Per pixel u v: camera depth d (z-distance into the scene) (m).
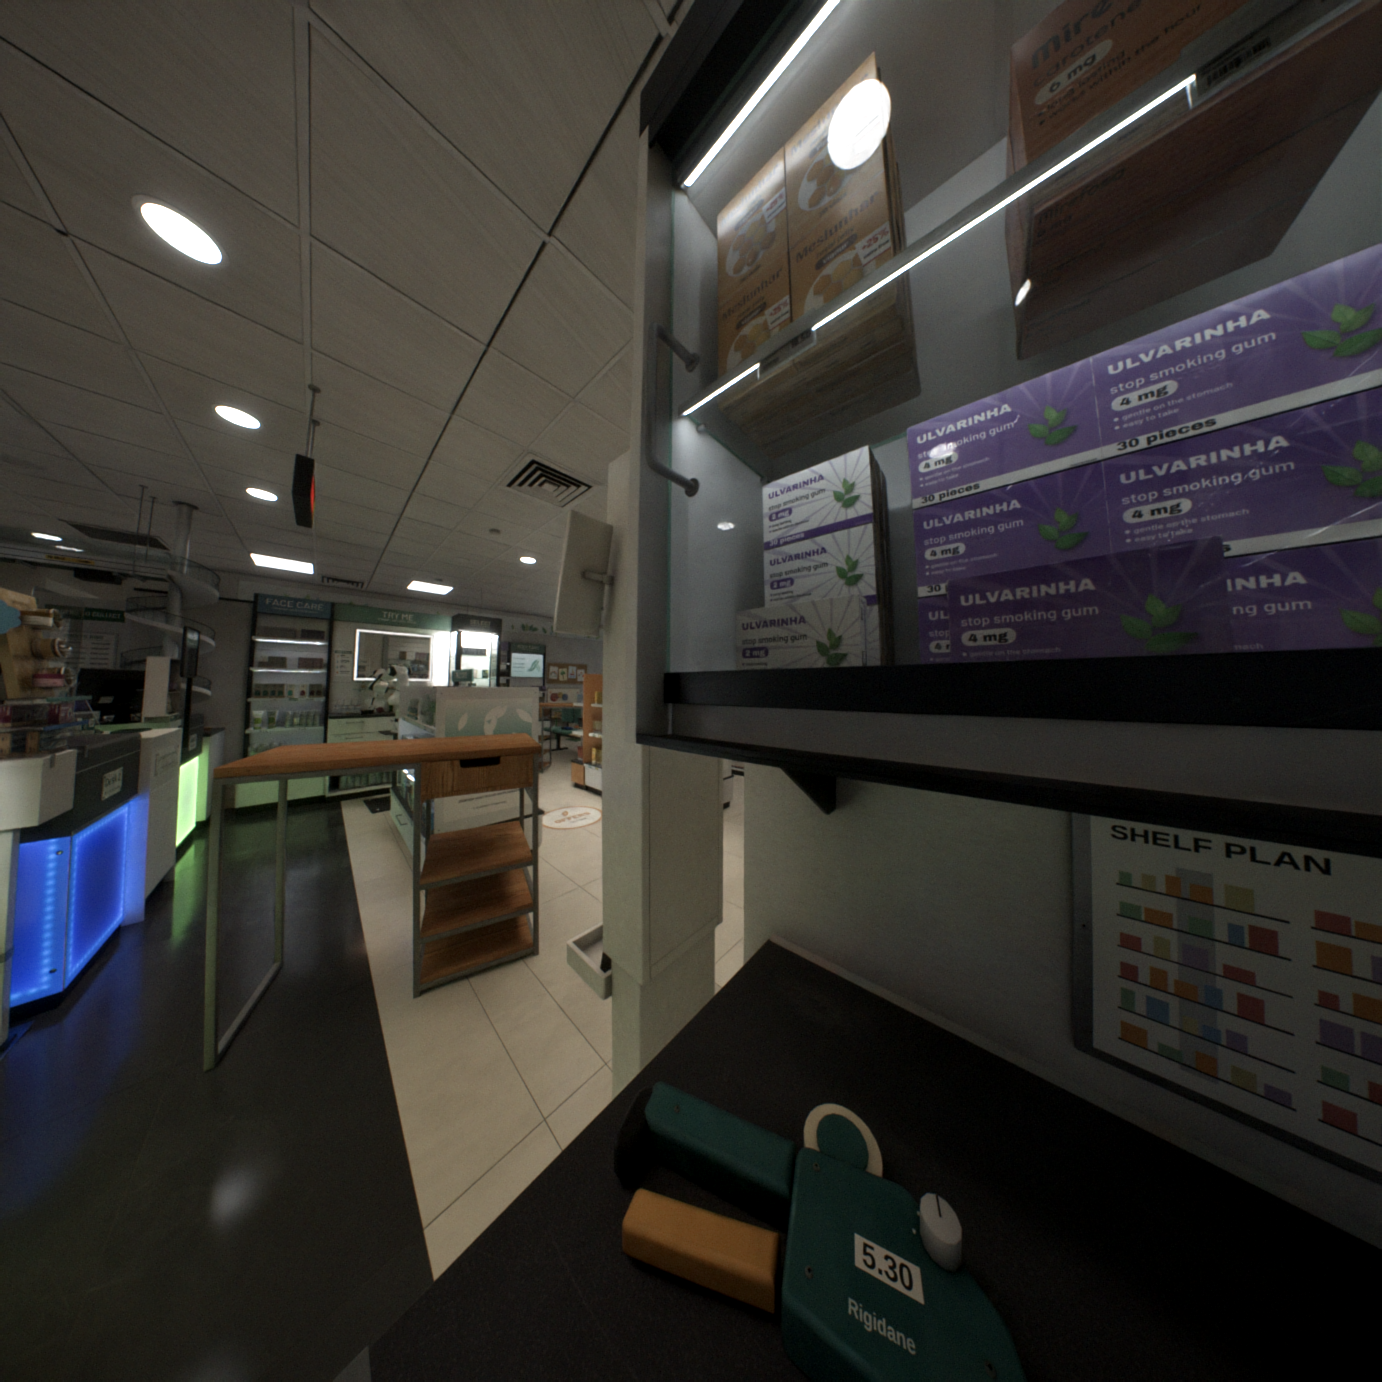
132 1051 1.030
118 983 1.269
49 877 1.160
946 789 0.154
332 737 3.441
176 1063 1.005
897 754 0.206
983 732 0.179
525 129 0.923
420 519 3.315
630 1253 0.193
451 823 2.093
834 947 0.432
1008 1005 0.318
